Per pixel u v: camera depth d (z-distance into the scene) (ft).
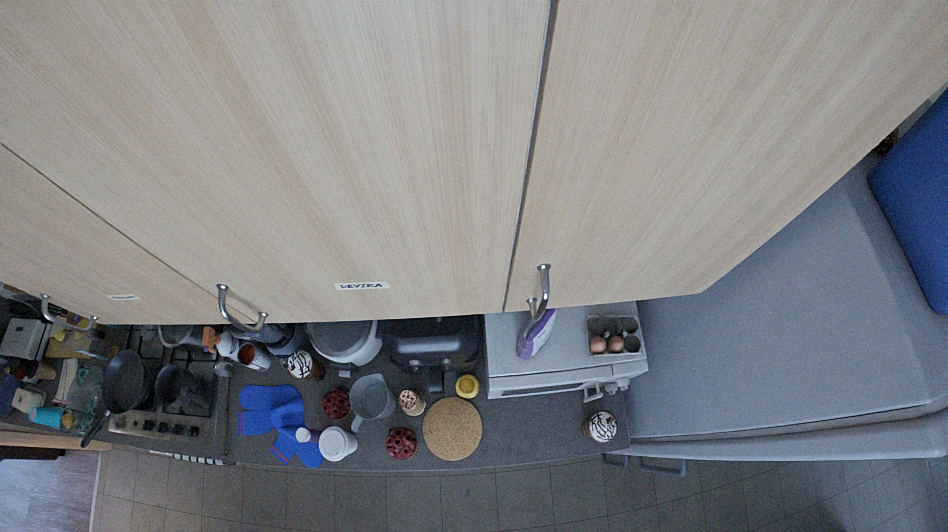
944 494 4.873
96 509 5.012
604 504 5.598
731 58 0.689
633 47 0.684
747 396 1.885
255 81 0.677
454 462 3.359
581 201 1.199
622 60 0.715
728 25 0.616
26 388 3.250
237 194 1.004
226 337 3.491
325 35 0.617
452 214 1.219
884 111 0.778
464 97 0.796
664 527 5.355
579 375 2.914
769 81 0.736
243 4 0.525
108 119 0.658
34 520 4.682
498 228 1.320
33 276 1.309
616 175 1.081
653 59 0.709
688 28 0.633
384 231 1.279
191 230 1.140
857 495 5.181
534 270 1.668
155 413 3.382
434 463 3.352
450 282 1.720
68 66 0.512
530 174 1.062
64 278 1.365
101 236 1.088
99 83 0.571
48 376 3.354
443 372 3.532
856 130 0.864
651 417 3.206
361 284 1.668
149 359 3.658
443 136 0.901
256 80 0.675
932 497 4.894
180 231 1.136
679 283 1.999
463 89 0.775
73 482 5.172
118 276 1.403
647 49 0.687
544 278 1.610
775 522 5.183
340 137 0.864
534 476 5.847
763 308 1.771
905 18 0.517
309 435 2.934
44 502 4.884
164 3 0.478
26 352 3.280
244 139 0.817
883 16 0.526
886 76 0.667
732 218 1.354
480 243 1.409
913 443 0.850
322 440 2.979
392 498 5.664
